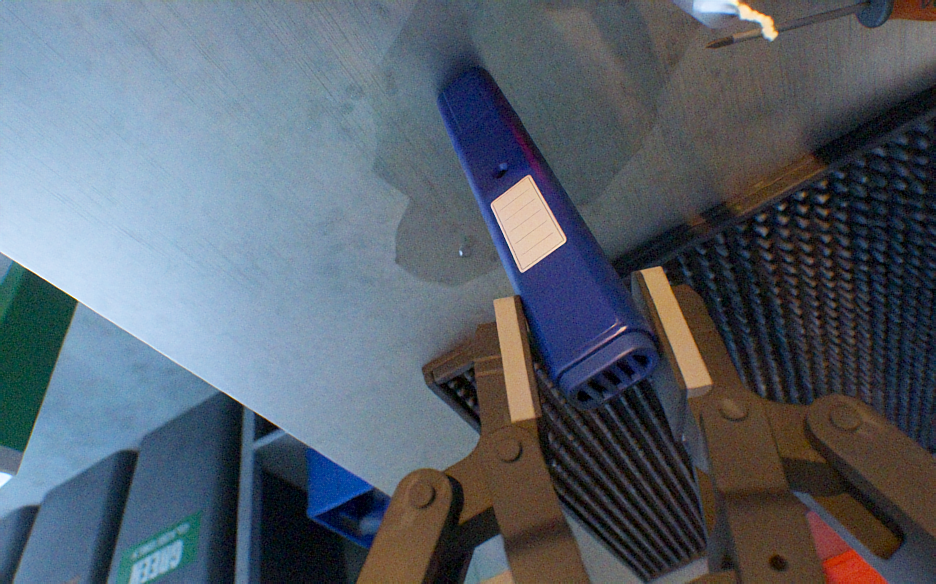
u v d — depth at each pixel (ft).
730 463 0.360
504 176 0.590
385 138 0.801
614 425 1.393
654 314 0.450
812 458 0.368
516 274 0.510
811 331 1.326
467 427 1.292
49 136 0.701
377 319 1.020
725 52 0.835
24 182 0.729
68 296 1.437
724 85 0.871
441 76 0.762
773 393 1.470
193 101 0.713
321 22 0.688
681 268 1.070
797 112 0.935
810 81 0.901
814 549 0.305
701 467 0.419
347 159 0.811
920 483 0.331
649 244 1.043
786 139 0.966
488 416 0.435
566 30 0.759
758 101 0.904
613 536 1.775
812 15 0.779
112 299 0.870
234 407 5.155
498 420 0.431
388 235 0.910
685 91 0.862
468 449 1.350
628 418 1.387
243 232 0.848
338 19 0.691
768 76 0.878
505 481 0.381
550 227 0.515
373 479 1.341
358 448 1.251
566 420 1.327
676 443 1.523
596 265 0.467
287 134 0.768
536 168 0.571
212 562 4.085
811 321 1.282
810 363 1.365
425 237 0.925
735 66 0.854
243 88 0.717
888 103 0.966
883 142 0.957
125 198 0.773
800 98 0.918
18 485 5.467
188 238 0.833
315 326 0.997
